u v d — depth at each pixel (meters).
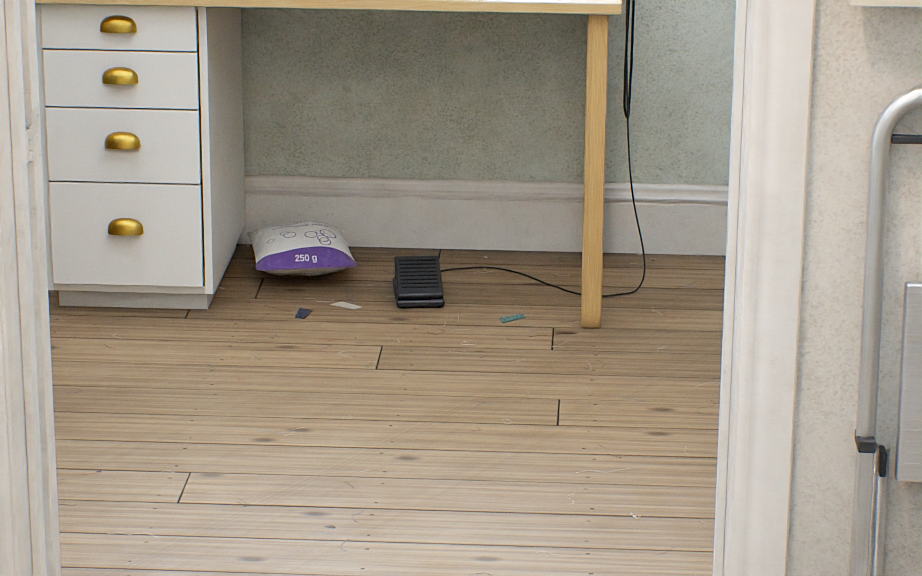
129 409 5.251
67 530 4.677
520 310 5.858
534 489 4.874
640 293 5.981
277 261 5.957
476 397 5.333
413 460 5.007
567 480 4.919
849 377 3.184
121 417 5.209
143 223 5.728
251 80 6.205
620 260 6.215
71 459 4.996
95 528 4.687
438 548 4.616
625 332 5.722
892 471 3.220
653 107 6.174
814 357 3.179
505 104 6.191
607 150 6.213
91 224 5.735
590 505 4.805
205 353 5.572
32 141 3.318
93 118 5.658
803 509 3.243
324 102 6.213
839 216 3.121
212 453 5.032
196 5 5.534
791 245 3.116
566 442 5.101
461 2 5.501
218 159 5.820
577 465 4.990
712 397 5.346
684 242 6.254
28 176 3.363
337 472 4.946
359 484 4.890
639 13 6.104
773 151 3.084
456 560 4.568
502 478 4.925
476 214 6.260
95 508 4.773
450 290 5.989
